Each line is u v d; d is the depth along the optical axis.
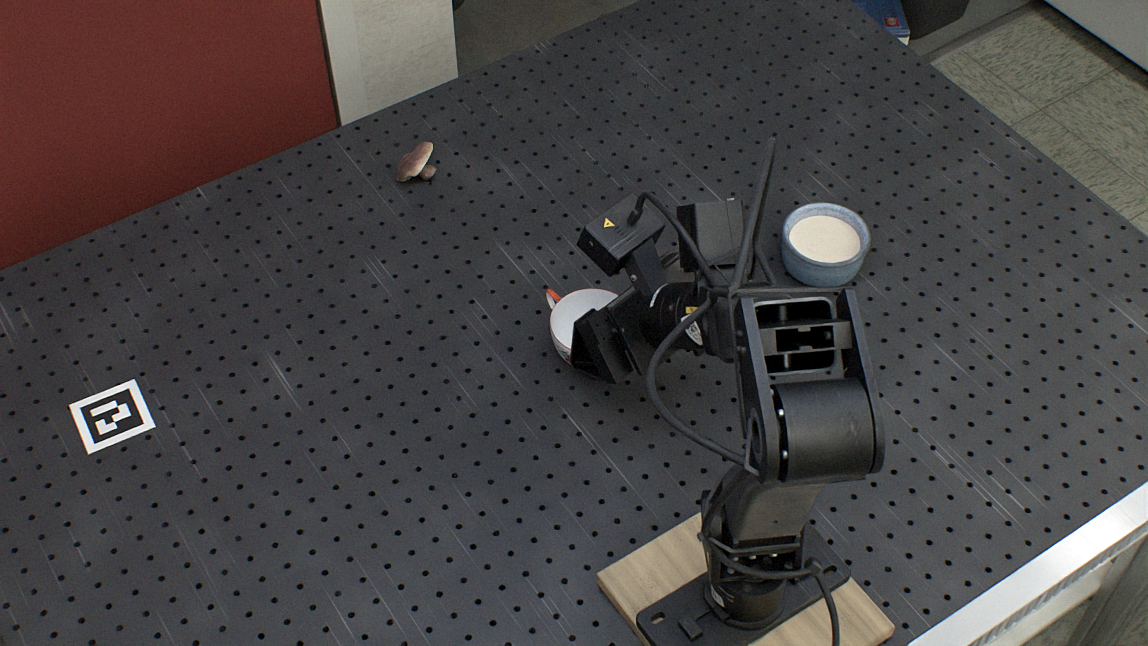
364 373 1.430
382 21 1.931
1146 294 1.499
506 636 1.241
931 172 1.618
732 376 1.428
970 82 2.819
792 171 1.619
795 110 1.686
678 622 1.212
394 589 1.271
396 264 1.526
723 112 1.684
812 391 0.902
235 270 1.520
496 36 2.910
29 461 1.360
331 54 1.913
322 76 1.936
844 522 1.317
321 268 1.522
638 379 1.425
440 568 1.285
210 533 1.309
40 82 1.680
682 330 1.053
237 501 1.331
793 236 1.503
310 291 1.501
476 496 1.335
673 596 1.236
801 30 1.783
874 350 1.450
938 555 1.294
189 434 1.381
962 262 1.528
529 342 1.456
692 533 1.288
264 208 1.580
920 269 1.526
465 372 1.431
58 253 1.535
